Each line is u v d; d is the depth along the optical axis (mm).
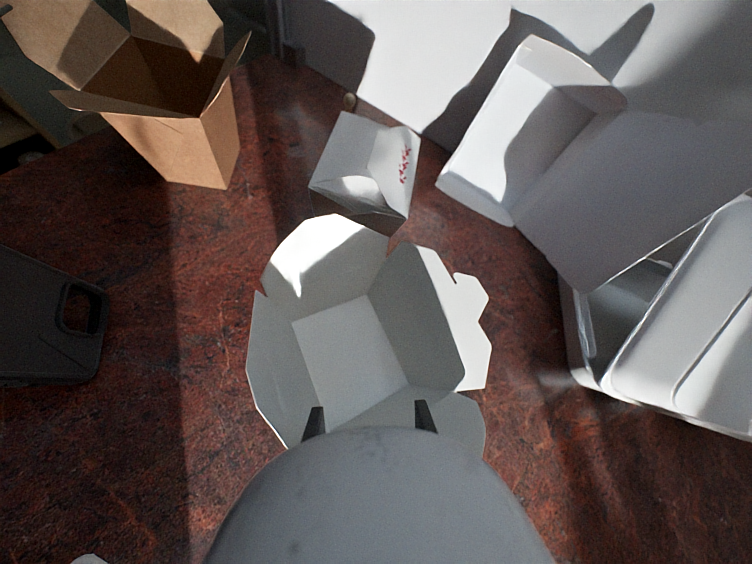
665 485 267
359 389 231
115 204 248
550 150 335
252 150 320
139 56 230
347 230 173
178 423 190
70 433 174
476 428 140
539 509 227
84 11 194
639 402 245
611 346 327
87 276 216
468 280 156
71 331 170
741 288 186
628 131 254
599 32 255
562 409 274
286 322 218
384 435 57
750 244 186
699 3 217
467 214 370
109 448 176
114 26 210
